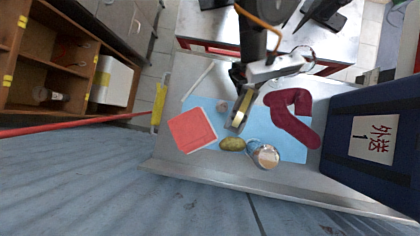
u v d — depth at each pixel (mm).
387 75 727
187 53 455
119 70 1011
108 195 315
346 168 351
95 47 800
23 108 608
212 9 466
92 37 769
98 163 440
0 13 499
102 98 915
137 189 349
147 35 1082
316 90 454
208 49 1035
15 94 693
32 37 711
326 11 427
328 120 439
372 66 1274
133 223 244
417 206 223
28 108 634
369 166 300
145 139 924
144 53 1090
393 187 256
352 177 332
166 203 324
